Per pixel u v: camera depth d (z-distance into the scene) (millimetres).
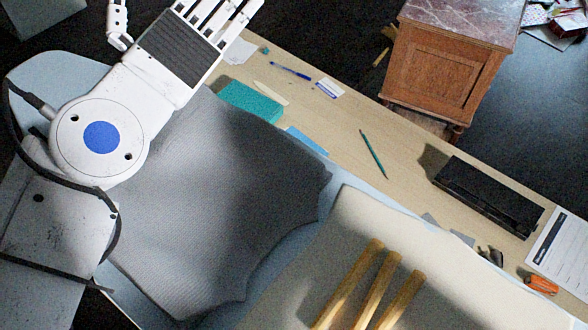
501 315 569
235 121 689
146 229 592
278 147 656
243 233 613
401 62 1314
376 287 566
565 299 1047
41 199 377
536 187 1769
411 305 572
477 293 584
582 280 1074
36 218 369
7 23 2097
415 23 1186
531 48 2251
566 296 1052
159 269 548
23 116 731
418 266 603
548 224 1159
